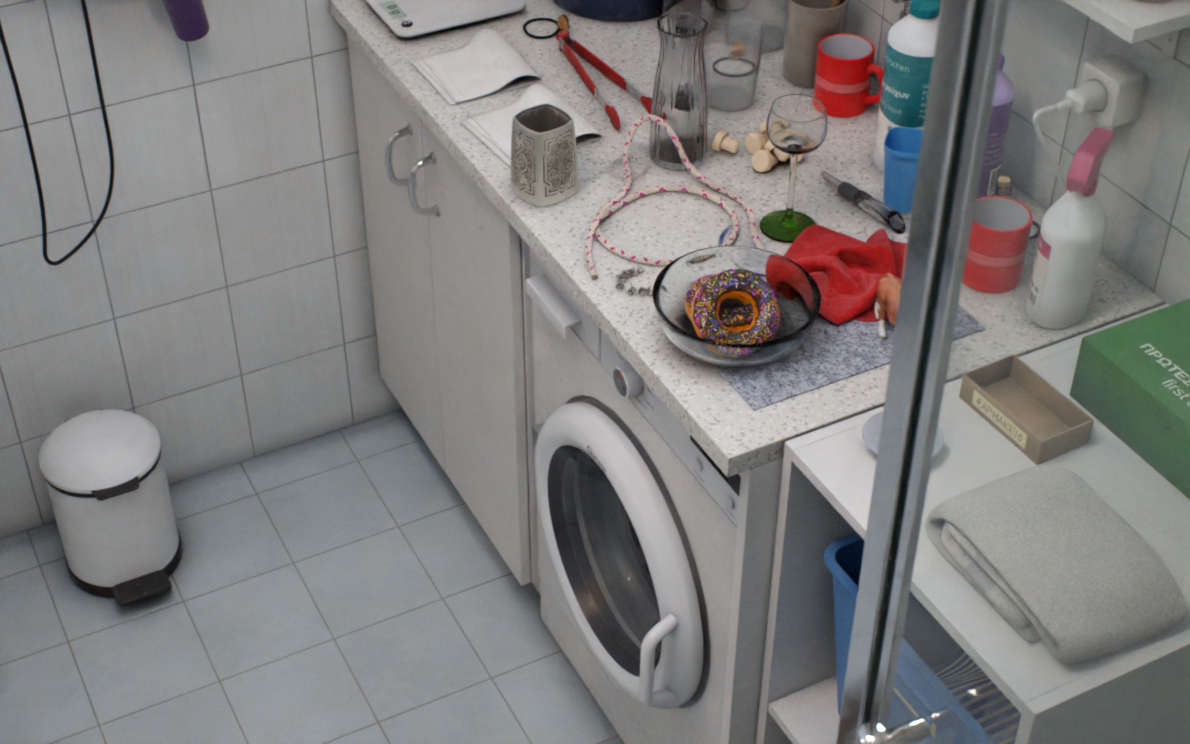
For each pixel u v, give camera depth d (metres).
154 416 3.070
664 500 2.216
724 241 2.215
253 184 2.891
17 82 2.593
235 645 2.867
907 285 1.143
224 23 2.698
